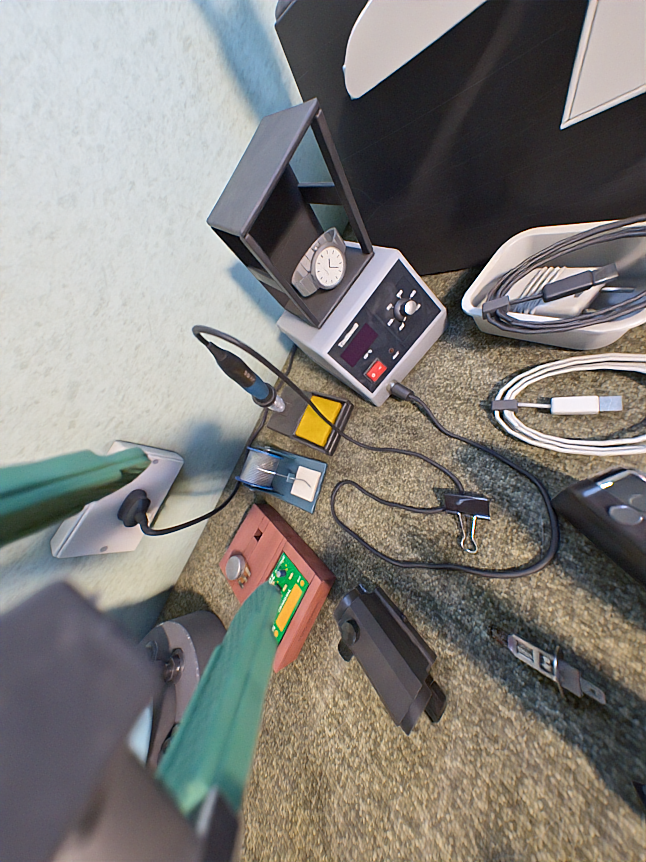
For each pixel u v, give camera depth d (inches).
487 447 9.86
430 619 9.19
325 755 9.76
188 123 11.94
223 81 12.59
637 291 9.24
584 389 9.08
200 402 14.82
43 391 10.60
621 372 8.81
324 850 9.17
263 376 17.53
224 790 3.18
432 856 7.97
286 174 10.35
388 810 8.60
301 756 10.15
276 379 18.42
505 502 9.09
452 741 8.23
